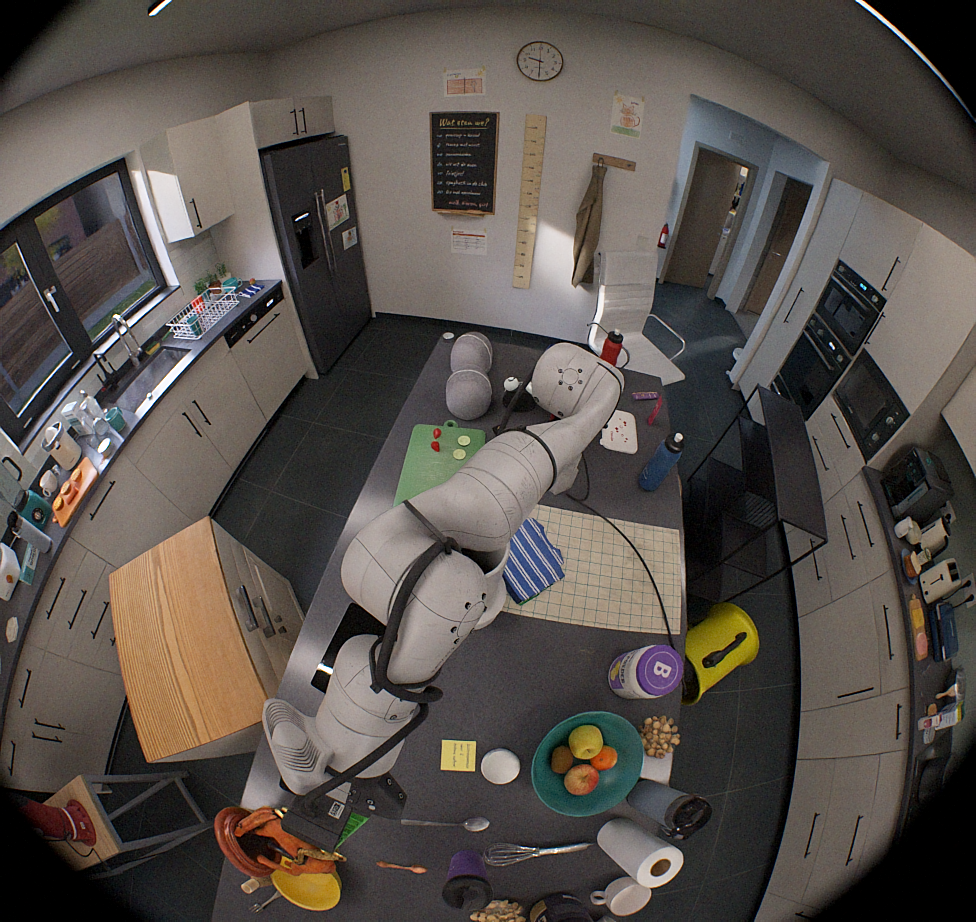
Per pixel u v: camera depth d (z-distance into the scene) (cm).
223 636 78.7
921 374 69.2
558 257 244.8
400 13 114.1
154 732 50.9
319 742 17.7
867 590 86.2
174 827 53.0
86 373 112.4
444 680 68.2
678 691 62.7
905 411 81.0
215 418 174.3
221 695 66.4
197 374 153.8
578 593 82.3
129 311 143.8
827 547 126.8
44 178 44.7
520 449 28.8
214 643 76.6
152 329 155.8
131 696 55.8
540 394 41.8
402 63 148.2
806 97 80.6
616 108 147.9
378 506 98.0
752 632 110.1
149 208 122.4
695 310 378.1
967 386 44.2
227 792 81.4
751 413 242.5
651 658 56.4
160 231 136.7
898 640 54.3
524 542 90.4
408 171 215.5
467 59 142.3
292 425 238.1
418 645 17.8
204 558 94.5
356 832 40.5
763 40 53.5
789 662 123.1
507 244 247.3
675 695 62.1
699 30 76.5
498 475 26.5
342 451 224.3
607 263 190.7
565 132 171.2
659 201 187.8
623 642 73.1
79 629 74.8
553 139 177.2
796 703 104.2
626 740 52.8
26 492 66.4
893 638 57.8
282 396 237.7
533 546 89.7
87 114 47.1
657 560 87.1
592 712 55.0
